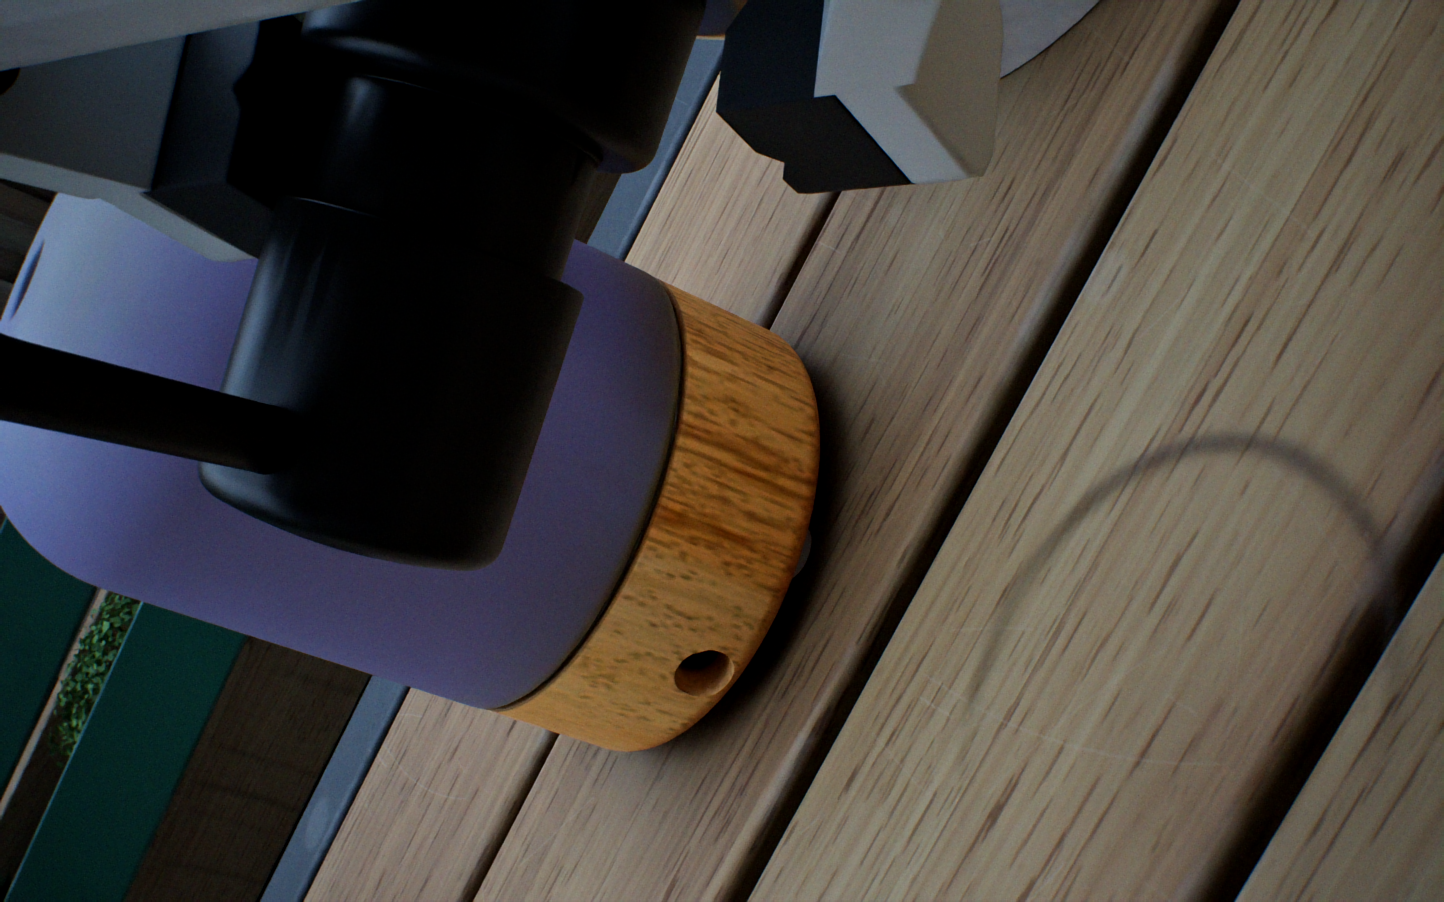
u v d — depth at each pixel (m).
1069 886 0.249
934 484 0.311
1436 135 0.242
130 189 0.154
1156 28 0.303
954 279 0.329
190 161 0.153
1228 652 0.240
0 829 2.106
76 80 0.152
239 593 0.299
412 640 0.311
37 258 0.310
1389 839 0.208
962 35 0.132
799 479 0.327
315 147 0.163
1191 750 0.239
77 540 0.290
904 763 0.291
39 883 0.911
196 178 0.152
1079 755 0.257
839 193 0.386
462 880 0.416
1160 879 0.236
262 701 1.667
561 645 0.315
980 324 0.316
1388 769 0.211
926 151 0.130
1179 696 0.245
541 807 0.394
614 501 0.308
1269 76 0.275
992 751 0.274
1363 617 0.225
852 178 0.136
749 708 0.336
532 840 0.392
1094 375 0.285
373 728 0.498
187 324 0.275
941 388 0.319
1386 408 0.232
